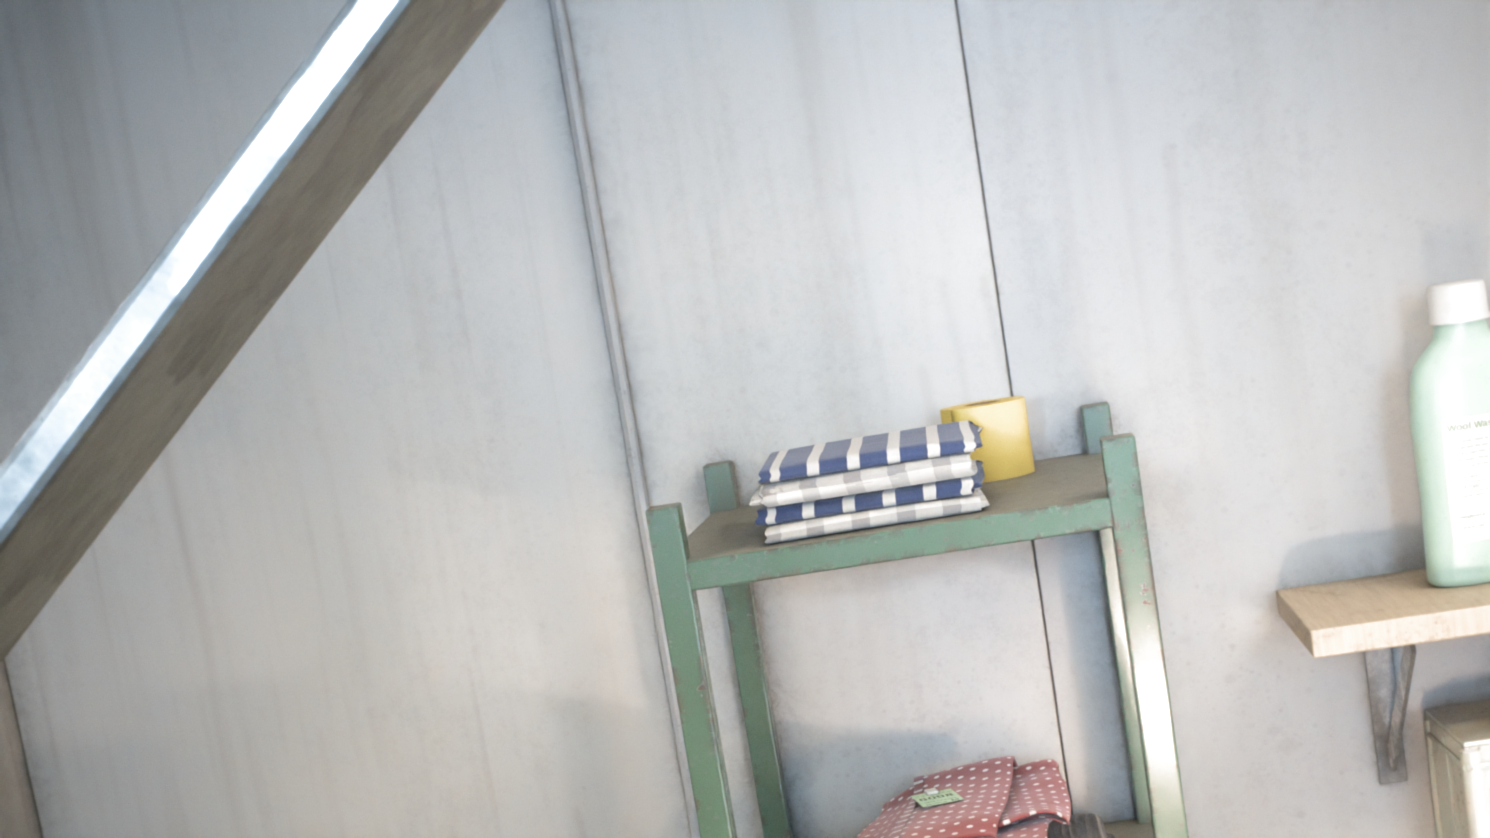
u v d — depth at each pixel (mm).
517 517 1977
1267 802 1974
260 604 2006
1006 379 1928
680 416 1952
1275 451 1922
